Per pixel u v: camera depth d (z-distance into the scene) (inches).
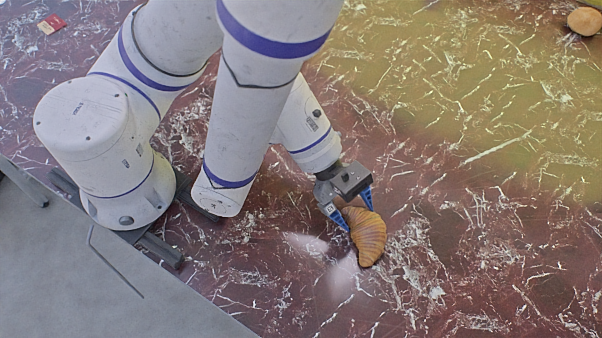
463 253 39.96
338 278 38.90
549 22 53.43
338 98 48.09
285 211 41.87
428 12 54.22
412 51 51.26
